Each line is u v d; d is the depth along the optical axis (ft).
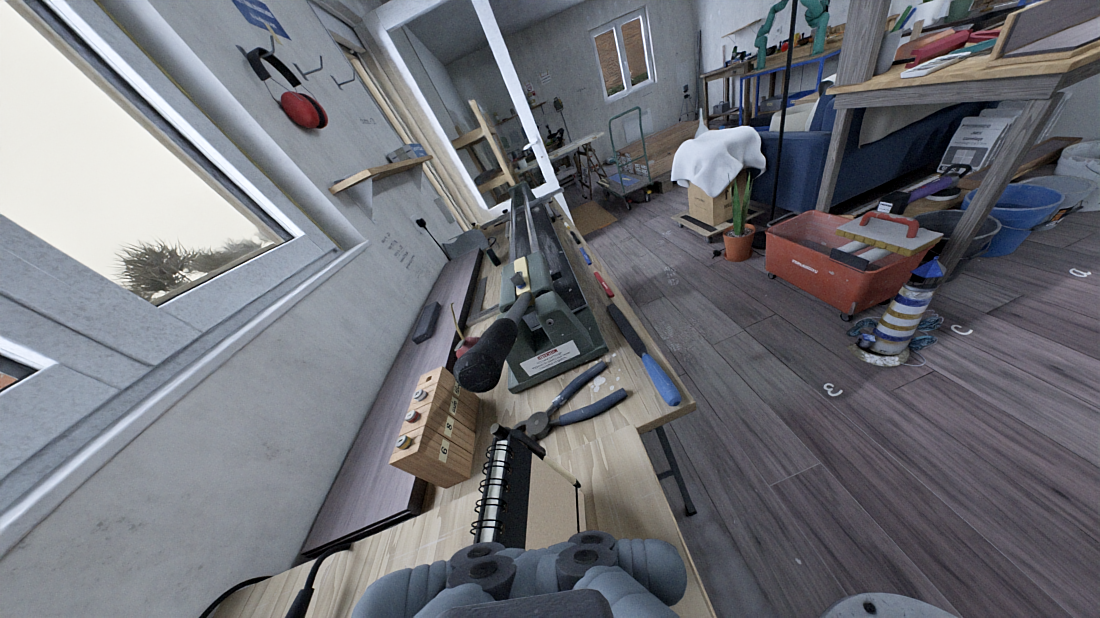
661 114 18.478
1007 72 2.272
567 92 16.465
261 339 1.593
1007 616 1.819
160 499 1.015
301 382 1.714
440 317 2.772
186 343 1.405
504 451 0.543
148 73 1.666
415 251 3.772
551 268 2.640
